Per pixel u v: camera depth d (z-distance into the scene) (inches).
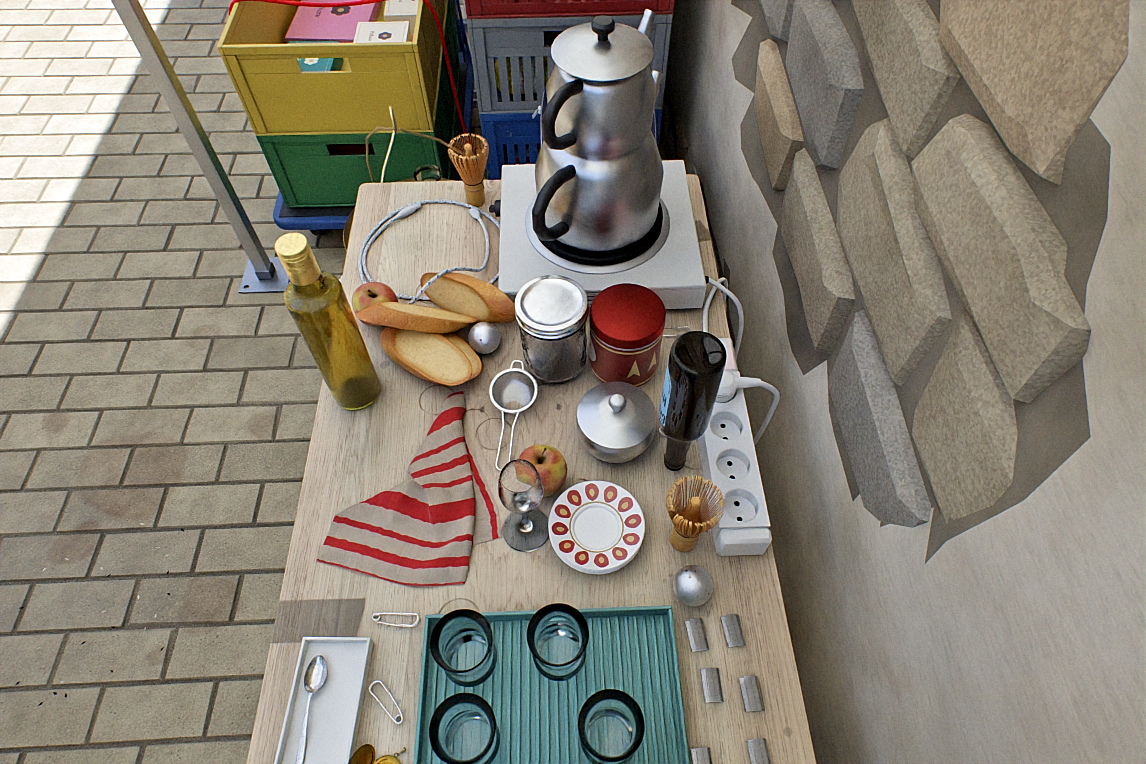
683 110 69.71
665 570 32.22
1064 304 18.04
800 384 37.98
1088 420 17.36
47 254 77.20
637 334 34.34
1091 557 17.27
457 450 35.08
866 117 30.58
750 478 32.91
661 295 39.11
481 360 38.74
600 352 35.81
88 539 59.14
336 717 28.79
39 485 61.87
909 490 26.78
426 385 37.84
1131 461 15.93
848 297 32.33
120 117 89.86
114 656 54.02
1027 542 19.55
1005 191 20.34
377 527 33.28
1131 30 16.02
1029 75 19.04
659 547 32.82
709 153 58.76
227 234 78.60
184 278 75.28
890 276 27.42
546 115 31.43
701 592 30.16
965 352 22.71
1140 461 15.69
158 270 75.63
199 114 90.27
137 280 74.87
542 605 31.37
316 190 70.59
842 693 32.90
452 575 31.97
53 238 78.25
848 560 31.61
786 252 40.87
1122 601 16.36
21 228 79.36
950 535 23.46
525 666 29.85
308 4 62.35
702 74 60.48
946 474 23.86
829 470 33.96
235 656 53.94
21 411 66.19
